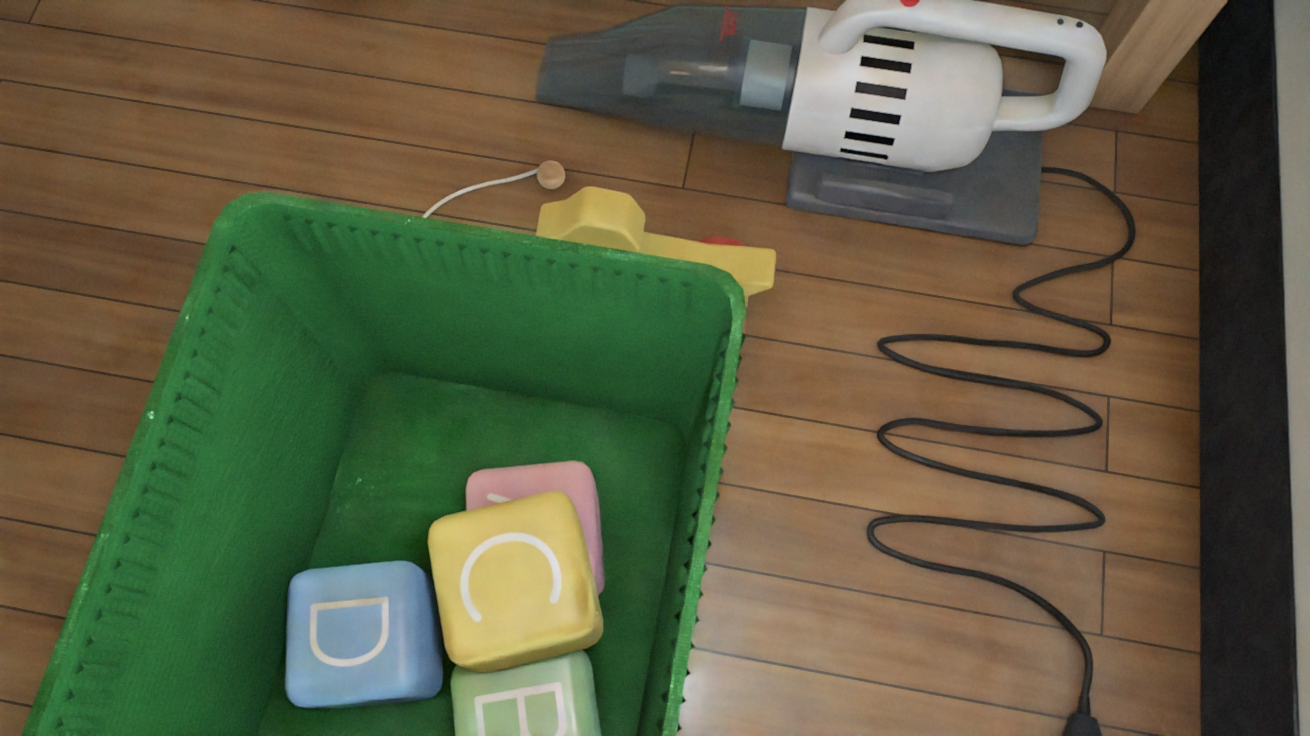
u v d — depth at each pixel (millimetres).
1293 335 607
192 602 529
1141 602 658
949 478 686
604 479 680
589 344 601
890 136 674
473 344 634
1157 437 696
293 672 562
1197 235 750
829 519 677
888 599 658
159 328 725
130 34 814
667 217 756
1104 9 821
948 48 659
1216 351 692
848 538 672
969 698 637
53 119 786
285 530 621
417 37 812
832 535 673
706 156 774
